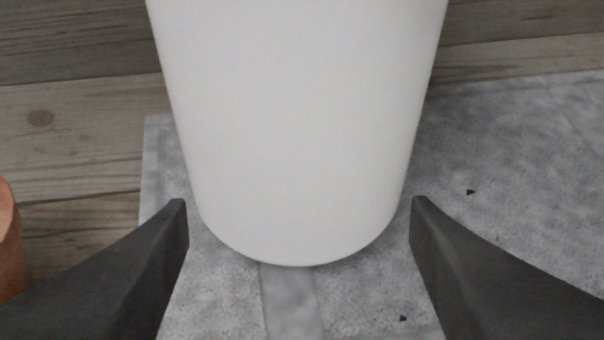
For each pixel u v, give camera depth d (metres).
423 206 0.120
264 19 0.139
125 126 0.318
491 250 0.098
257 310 0.232
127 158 0.300
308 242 0.215
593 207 0.273
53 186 0.285
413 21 0.152
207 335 0.223
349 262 0.249
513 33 0.379
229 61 0.152
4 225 0.189
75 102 0.333
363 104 0.166
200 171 0.207
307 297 0.236
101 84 0.346
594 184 0.284
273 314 0.230
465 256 0.096
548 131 0.312
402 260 0.250
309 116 0.164
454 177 0.287
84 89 0.342
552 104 0.330
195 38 0.153
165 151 0.298
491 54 0.373
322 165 0.181
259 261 0.249
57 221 0.269
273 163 0.180
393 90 0.169
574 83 0.344
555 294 0.083
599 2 0.372
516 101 0.331
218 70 0.157
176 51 0.164
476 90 0.339
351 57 0.150
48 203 0.277
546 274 0.090
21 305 0.082
